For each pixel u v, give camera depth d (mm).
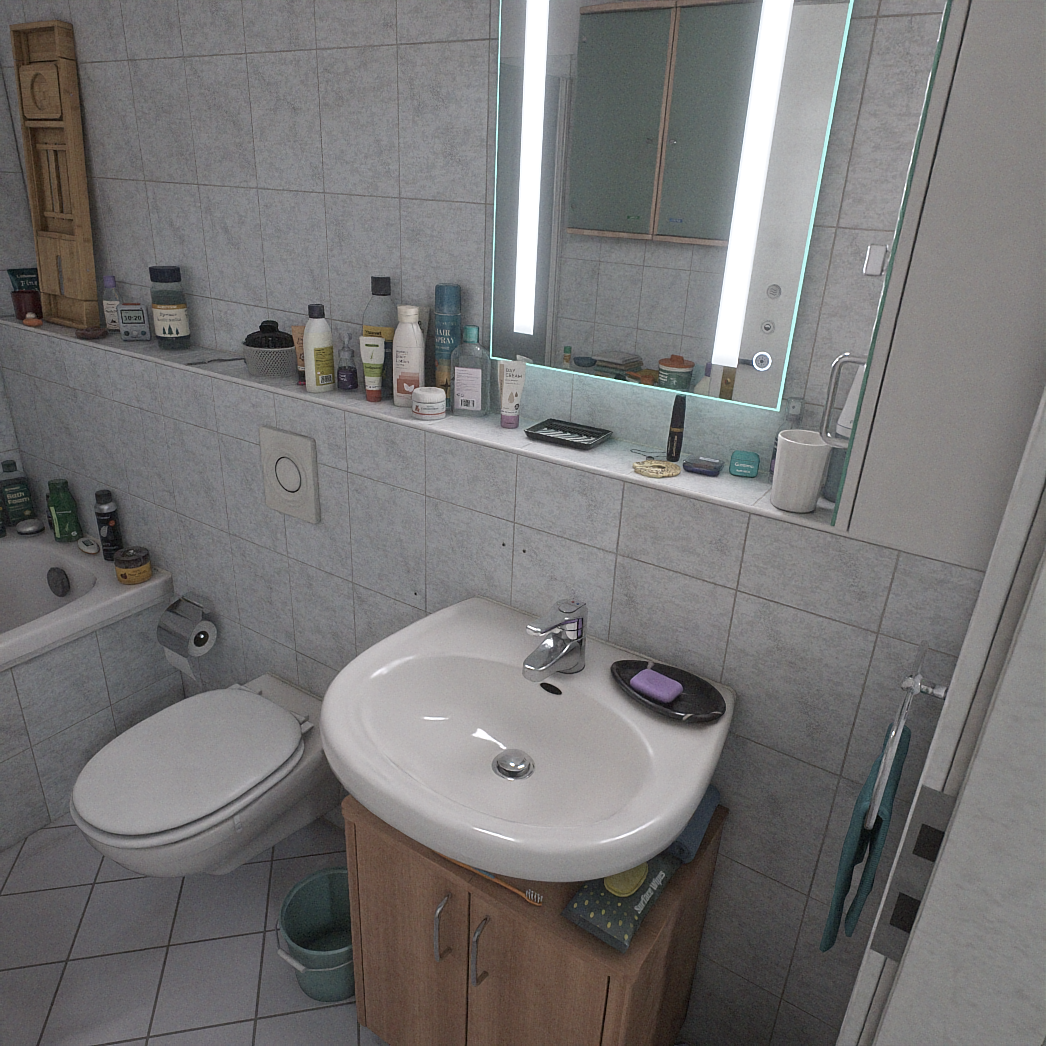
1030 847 586
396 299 1548
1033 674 546
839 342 1126
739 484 1192
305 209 1605
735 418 1246
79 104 1872
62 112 1864
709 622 1204
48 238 2018
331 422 1527
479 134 1335
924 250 622
